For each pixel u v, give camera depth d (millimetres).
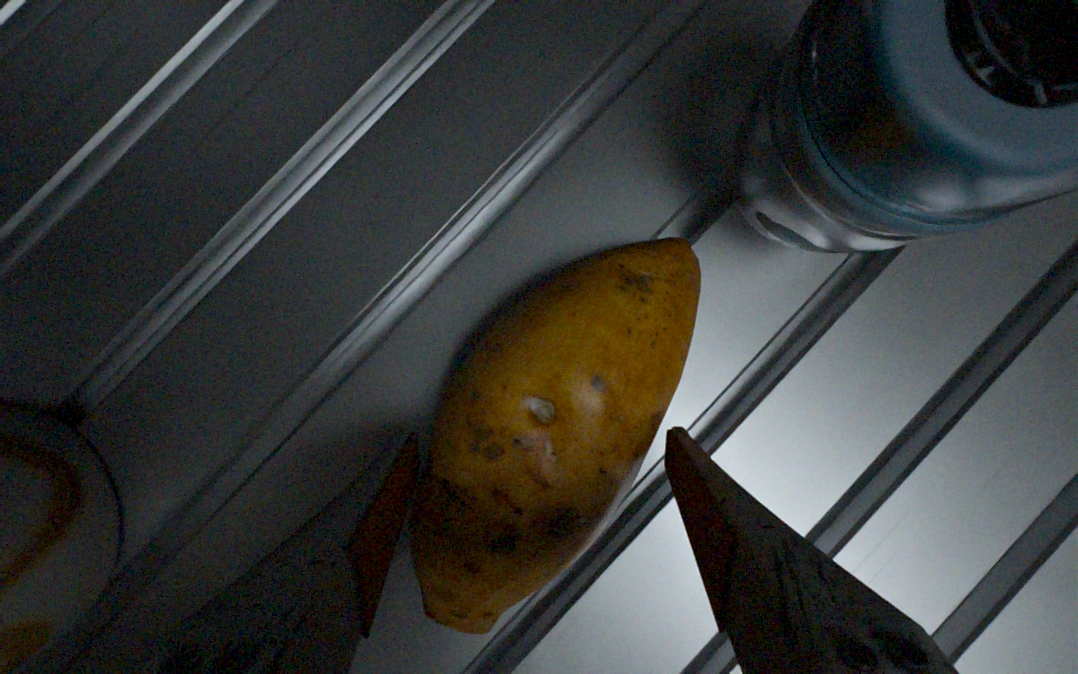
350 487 115
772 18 172
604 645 165
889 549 167
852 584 84
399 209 168
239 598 82
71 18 169
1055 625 167
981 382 171
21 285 166
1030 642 167
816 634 75
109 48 169
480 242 169
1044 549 169
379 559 111
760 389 172
